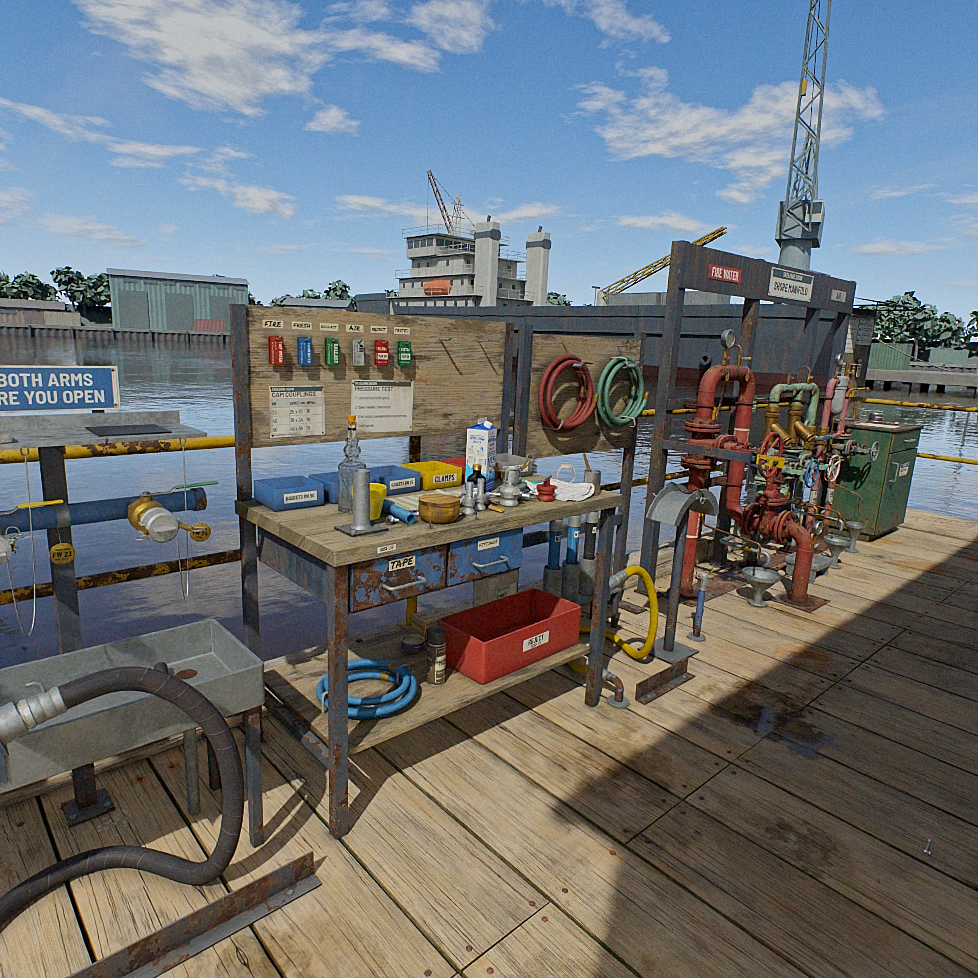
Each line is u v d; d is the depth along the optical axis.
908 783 2.289
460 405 2.710
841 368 5.189
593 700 2.677
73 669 1.791
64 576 1.838
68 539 1.827
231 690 1.720
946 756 2.454
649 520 3.844
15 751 1.414
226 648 1.950
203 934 1.597
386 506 2.075
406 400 2.527
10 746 1.406
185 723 1.654
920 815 2.132
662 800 2.144
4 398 1.700
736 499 4.116
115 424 1.885
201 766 2.219
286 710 2.152
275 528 1.959
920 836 2.037
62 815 1.973
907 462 5.350
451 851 1.897
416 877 1.800
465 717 2.573
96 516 1.805
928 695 2.896
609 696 2.752
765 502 3.901
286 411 2.213
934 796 2.226
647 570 3.895
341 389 2.335
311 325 2.214
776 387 4.257
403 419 2.534
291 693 2.216
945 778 2.325
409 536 1.862
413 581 1.920
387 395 2.466
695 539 3.860
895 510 5.384
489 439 2.379
